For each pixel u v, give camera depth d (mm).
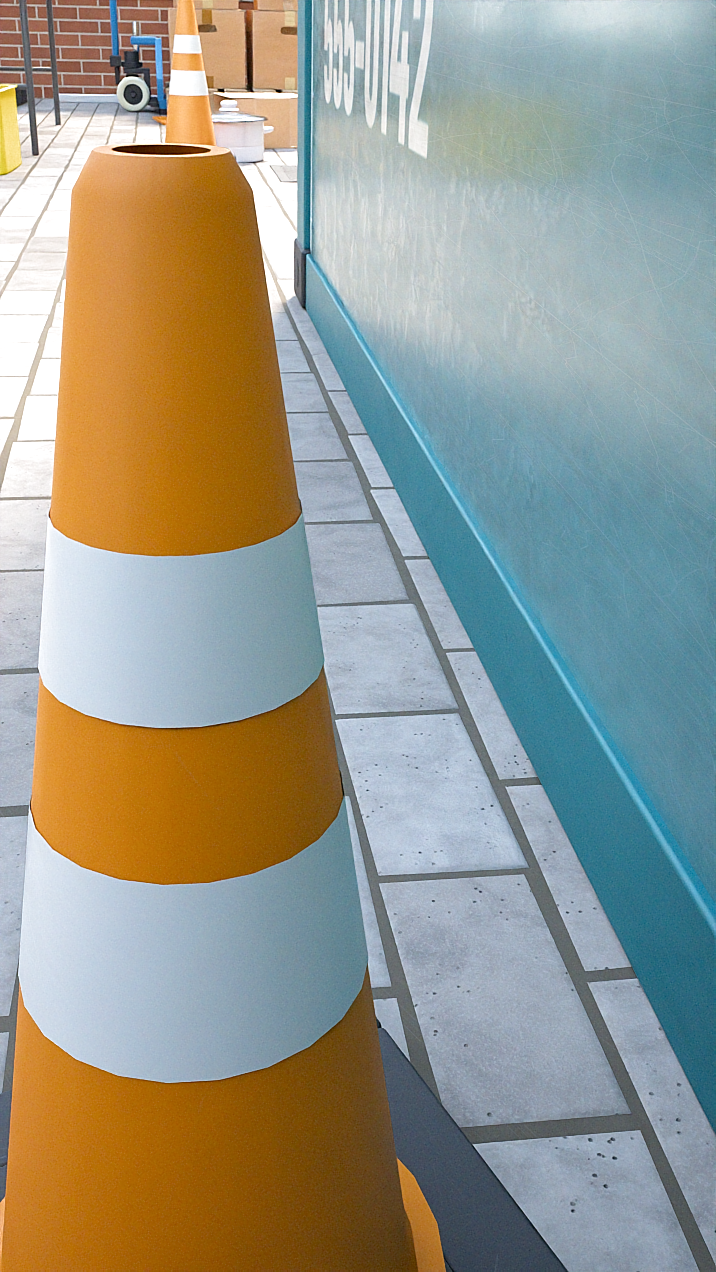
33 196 3494
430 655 1074
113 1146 409
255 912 384
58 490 354
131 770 364
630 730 734
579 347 795
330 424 1663
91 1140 413
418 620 1134
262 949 389
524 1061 663
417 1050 670
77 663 361
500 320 980
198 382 329
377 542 1298
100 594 349
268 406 347
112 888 378
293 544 365
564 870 812
